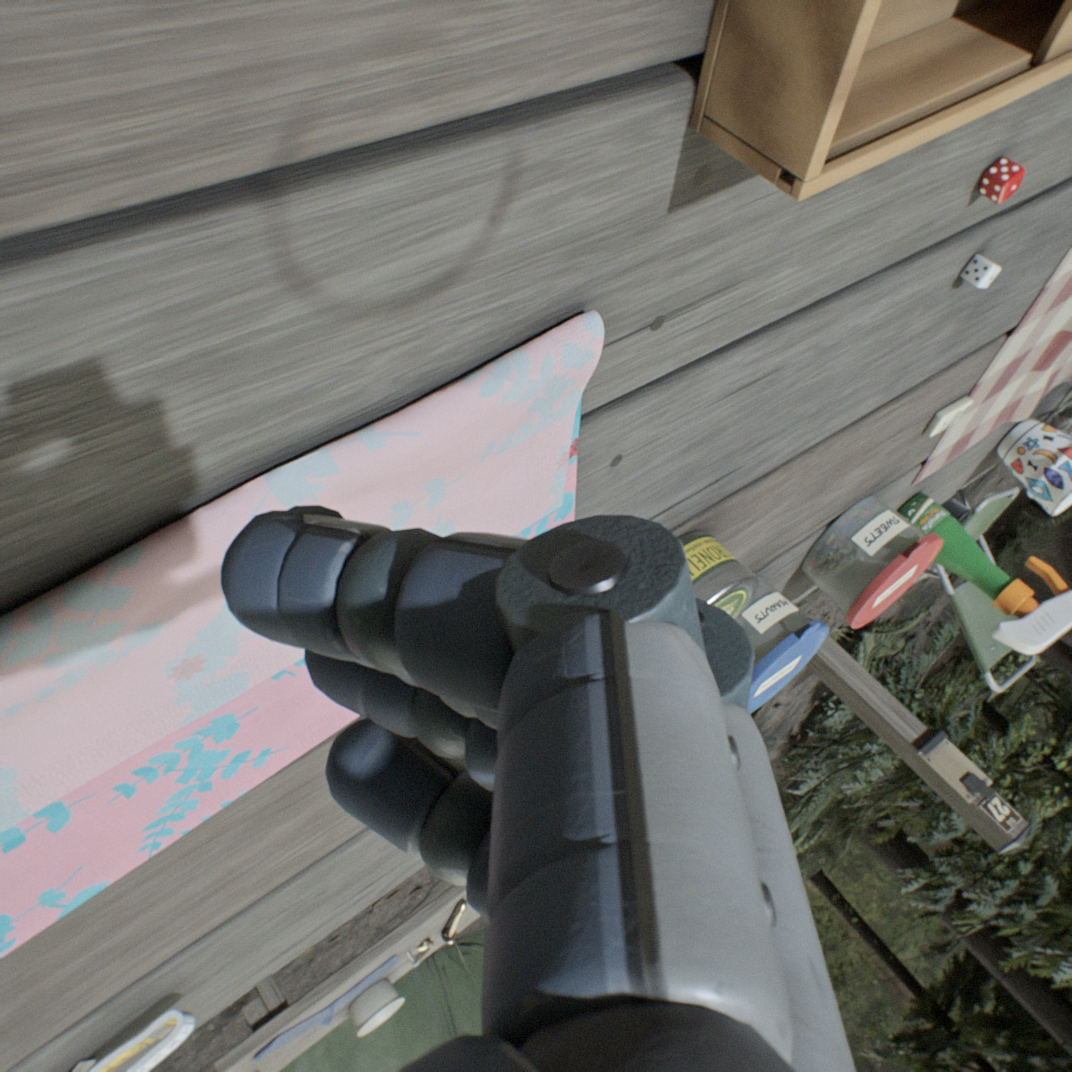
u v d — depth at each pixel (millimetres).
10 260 211
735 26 288
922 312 596
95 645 288
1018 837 2879
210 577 309
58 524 265
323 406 301
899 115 325
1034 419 1065
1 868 363
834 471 712
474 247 296
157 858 441
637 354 405
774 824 69
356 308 281
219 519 292
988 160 501
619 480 481
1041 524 6251
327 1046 3706
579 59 271
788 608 748
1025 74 347
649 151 318
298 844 539
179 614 315
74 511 266
